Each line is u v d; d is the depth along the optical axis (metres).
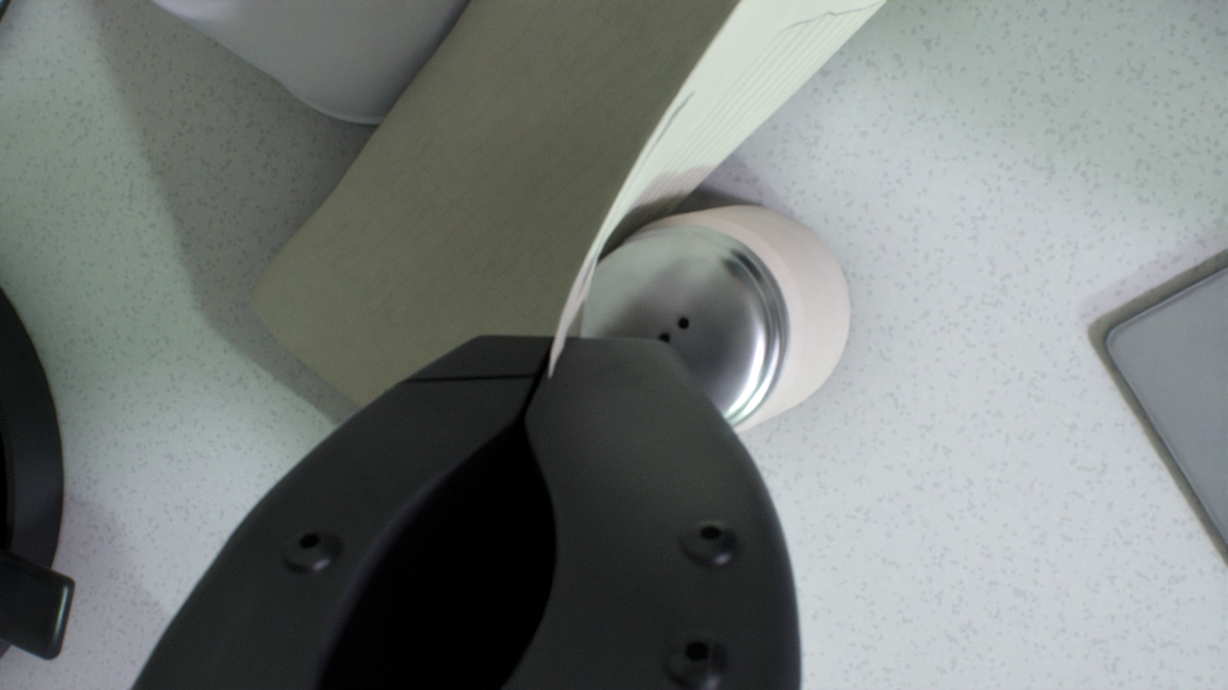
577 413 0.133
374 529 0.114
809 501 0.290
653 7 0.267
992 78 0.270
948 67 0.273
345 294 0.290
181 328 0.333
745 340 0.181
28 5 0.338
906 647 0.287
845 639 0.291
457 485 0.126
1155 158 0.263
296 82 0.281
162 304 0.334
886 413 0.283
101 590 0.348
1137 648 0.273
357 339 0.297
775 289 0.194
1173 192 0.262
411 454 0.126
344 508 0.117
